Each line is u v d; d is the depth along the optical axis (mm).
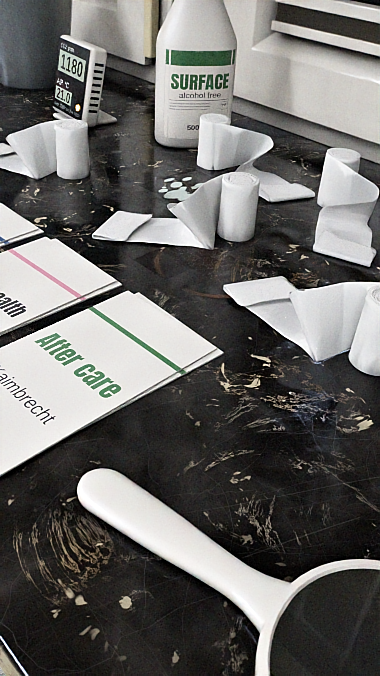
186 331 456
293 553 314
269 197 652
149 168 711
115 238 563
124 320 462
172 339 447
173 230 589
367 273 545
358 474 358
